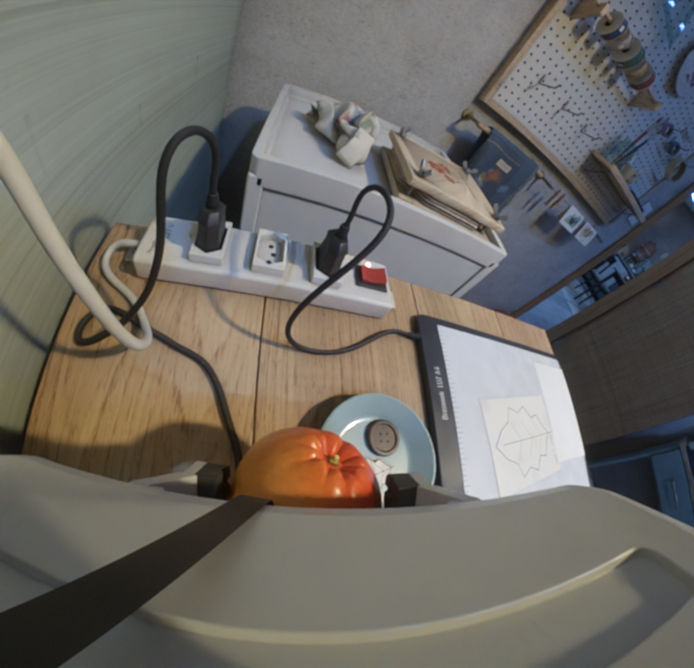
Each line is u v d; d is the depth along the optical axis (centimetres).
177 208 40.5
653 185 53.9
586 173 57.9
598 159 50.5
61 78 8.0
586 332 155.3
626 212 66.5
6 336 10.3
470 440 23.4
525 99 43.5
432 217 31.3
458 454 22.2
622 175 50.7
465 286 44.2
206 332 19.2
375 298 24.1
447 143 59.4
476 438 23.8
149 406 15.4
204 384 17.6
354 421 20.3
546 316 228.3
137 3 9.6
